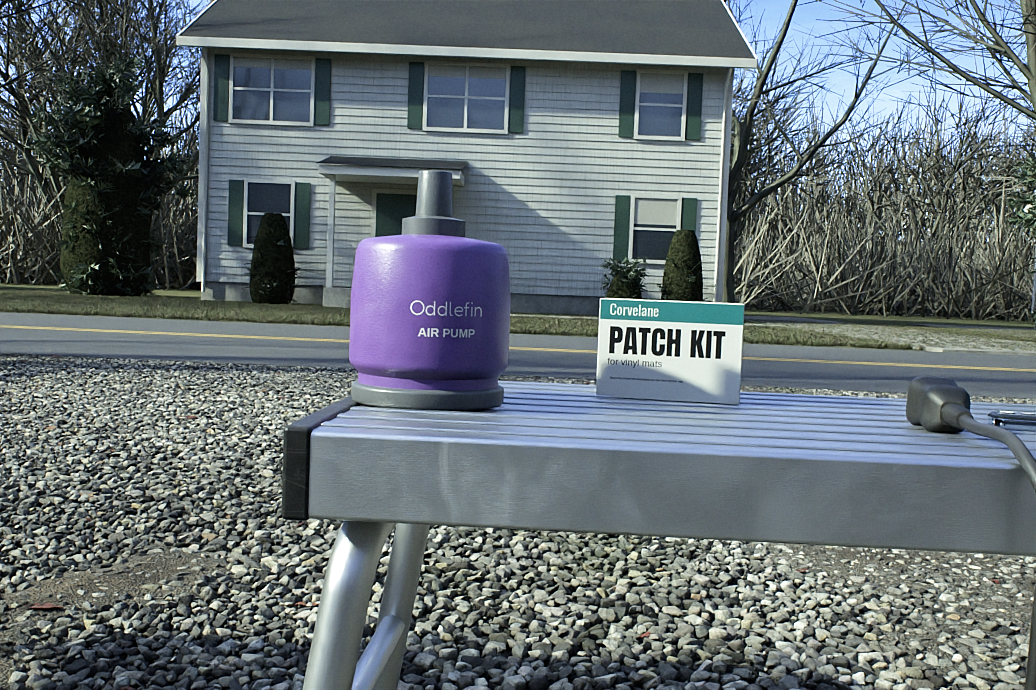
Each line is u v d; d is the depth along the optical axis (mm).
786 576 2154
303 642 1662
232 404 4683
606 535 2487
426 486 512
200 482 2890
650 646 1723
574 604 1892
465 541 2349
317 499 515
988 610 1969
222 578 1996
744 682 1564
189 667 1515
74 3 35842
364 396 618
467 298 604
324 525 2449
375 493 514
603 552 2288
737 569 2196
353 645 542
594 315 22592
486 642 1684
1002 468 496
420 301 597
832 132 36207
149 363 6645
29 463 3072
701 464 504
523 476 509
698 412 658
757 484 503
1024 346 14509
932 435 582
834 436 570
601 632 1756
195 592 1909
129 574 1979
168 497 2693
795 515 502
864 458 500
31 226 37637
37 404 4415
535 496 509
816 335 15752
